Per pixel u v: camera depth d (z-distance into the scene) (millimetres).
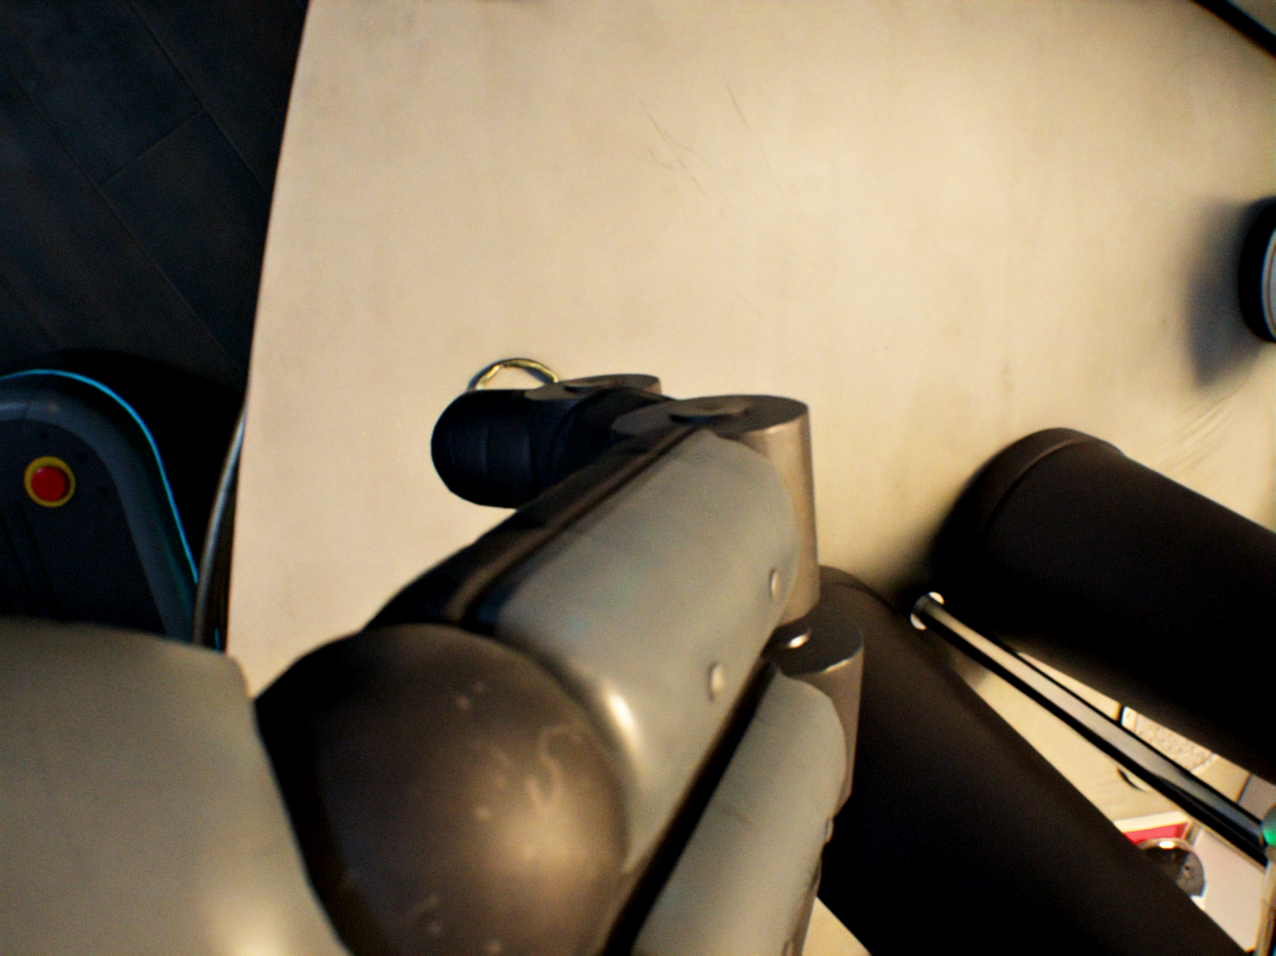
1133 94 333
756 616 57
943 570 370
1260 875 481
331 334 258
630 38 261
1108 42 321
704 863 55
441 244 261
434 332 268
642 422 75
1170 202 357
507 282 271
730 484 61
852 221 306
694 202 284
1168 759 250
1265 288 370
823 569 339
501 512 294
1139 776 253
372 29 235
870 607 319
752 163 287
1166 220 359
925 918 213
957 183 316
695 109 275
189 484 961
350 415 267
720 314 299
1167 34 330
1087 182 337
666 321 293
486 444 102
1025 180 326
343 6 230
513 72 252
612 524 50
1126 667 291
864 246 310
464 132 253
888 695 267
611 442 81
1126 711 447
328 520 274
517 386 283
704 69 271
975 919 202
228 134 915
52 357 837
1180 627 270
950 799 228
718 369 305
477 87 250
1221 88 349
